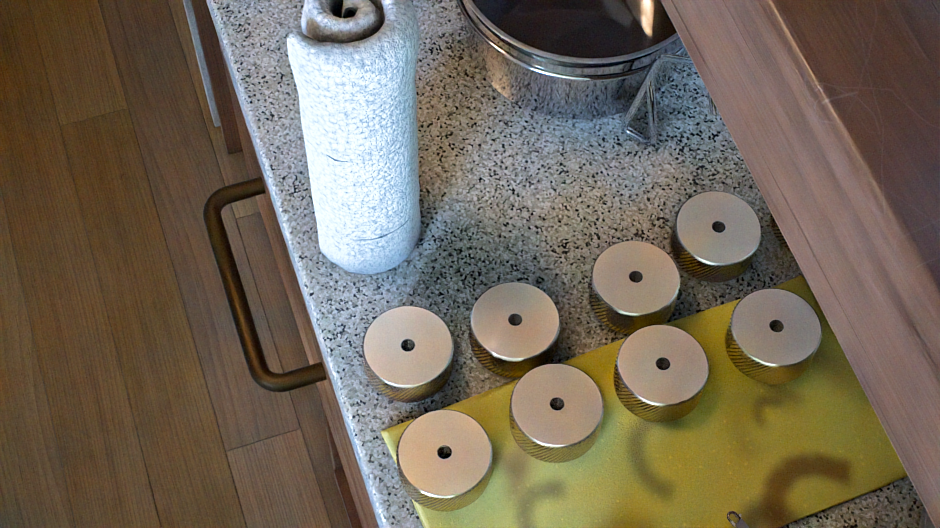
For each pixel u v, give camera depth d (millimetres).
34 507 1456
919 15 137
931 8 137
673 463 579
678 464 579
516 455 580
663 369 590
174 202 1635
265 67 673
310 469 1483
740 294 620
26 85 1710
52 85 1711
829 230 137
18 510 1454
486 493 571
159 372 1532
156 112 1695
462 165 649
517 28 687
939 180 128
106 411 1509
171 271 1592
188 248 1607
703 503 571
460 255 626
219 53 1502
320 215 590
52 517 1451
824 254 140
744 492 574
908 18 137
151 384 1525
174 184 1647
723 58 151
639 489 574
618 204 641
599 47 683
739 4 143
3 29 1750
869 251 130
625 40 685
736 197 623
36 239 1608
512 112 664
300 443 1496
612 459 580
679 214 619
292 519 1456
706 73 156
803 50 135
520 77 640
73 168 1654
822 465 581
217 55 1504
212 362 1539
